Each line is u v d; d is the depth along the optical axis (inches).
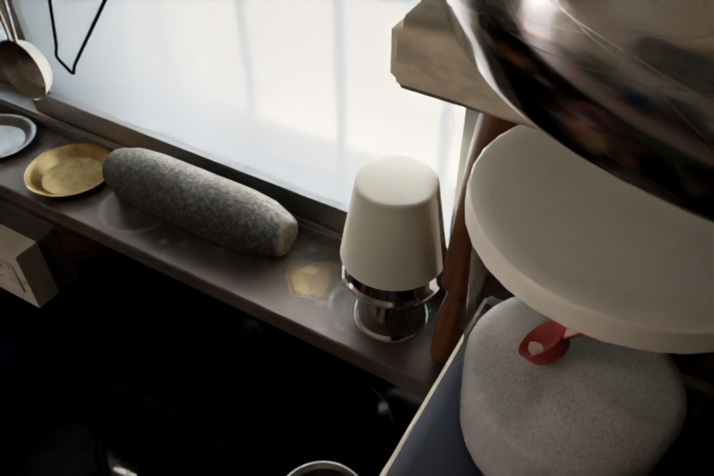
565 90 4.77
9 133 32.63
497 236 10.17
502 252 9.92
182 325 29.94
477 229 10.37
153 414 36.30
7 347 34.35
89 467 33.88
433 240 20.55
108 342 35.91
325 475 21.30
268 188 27.19
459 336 21.91
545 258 9.88
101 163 30.88
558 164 11.51
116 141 30.86
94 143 31.54
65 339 39.15
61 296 35.31
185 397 35.07
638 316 9.04
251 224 24.89
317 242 27.17
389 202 19.42
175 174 26.42
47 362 38.79
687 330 8.88
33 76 26.40
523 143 11.94
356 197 20.05
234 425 33.92
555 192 10.97
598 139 4.85
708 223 10.42
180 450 34.77
